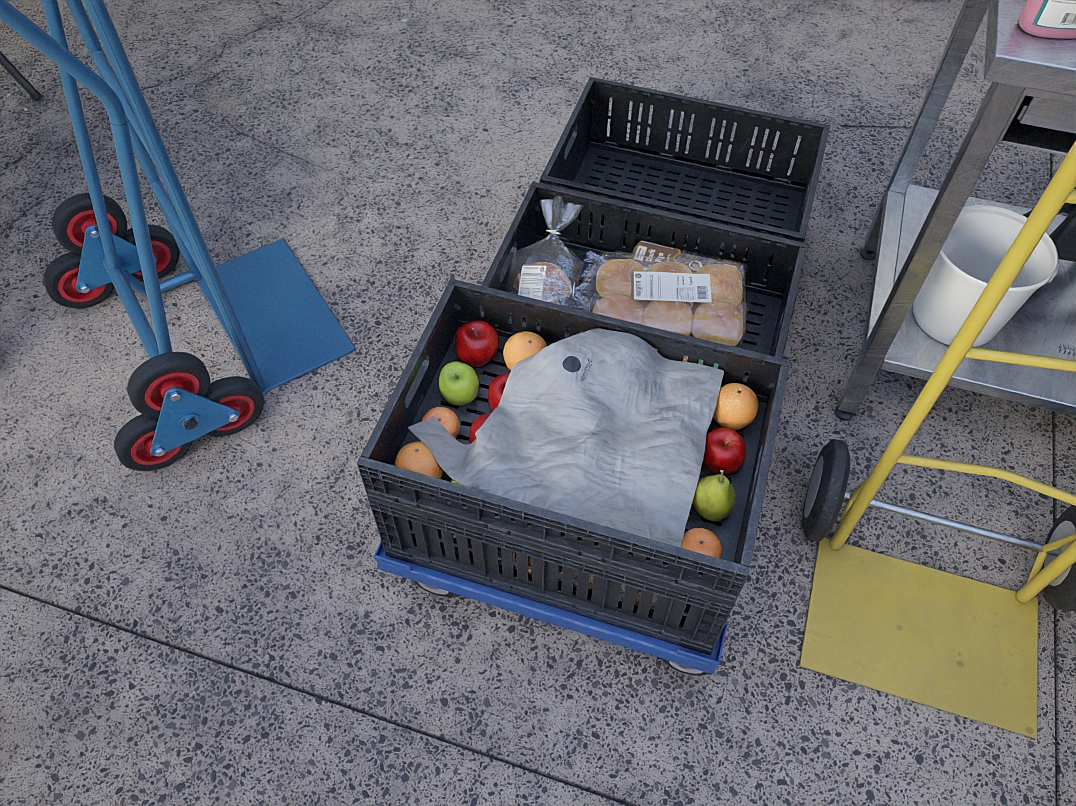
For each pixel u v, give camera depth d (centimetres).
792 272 178.2
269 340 205.8
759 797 149.8
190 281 217.3
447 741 155.7
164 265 215.2
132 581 172.3
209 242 224.9
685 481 133.6
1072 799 149.5
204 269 165.4
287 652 164.2
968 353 123.3
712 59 268.8
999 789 150.4
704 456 140.0
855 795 149.9
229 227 227.9
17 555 175.5
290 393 197.9
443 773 152.0
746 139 214.3
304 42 274.2
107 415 194.6
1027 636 164.9
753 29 277.7
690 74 264.5
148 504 182.0
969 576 172.6
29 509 181.4
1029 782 151.0
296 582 172.1
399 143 246.7
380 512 142.5
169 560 174.8
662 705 158.5
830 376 200.3
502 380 145.7
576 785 151.3
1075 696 159.3
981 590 170.0
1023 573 172.9
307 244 224.4
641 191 221.5
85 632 166.5
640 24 279.4
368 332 207.9
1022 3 126.2
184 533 178.2
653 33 276.6
